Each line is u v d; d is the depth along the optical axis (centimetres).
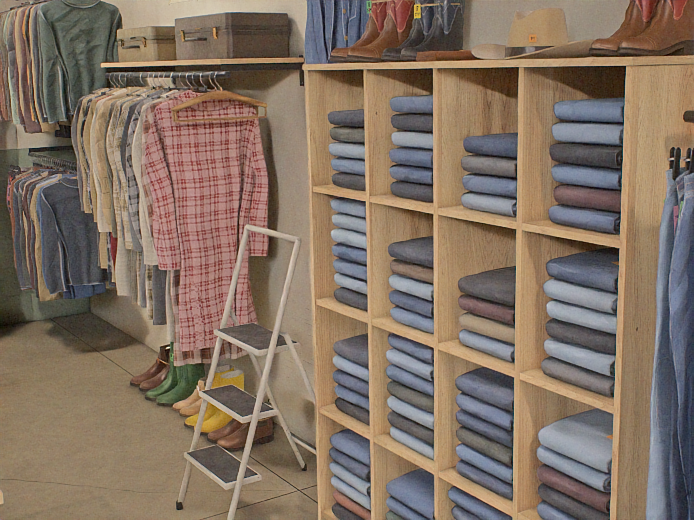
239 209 429.0
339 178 329.5
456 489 293.9
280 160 439.5
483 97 283.5
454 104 277.9
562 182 245.0
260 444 450.2
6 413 498.4
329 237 345.2
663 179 226.5
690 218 196.0
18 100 565.8
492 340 274.0
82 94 536.5
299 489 401.5
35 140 663.1
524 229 251.2
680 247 196.1
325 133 337.5
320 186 336.6
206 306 422.1
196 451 382.4
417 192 293.8
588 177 235.6
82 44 531.6
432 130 284.3
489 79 283.7
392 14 323.6
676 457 211.5
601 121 231.3
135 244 436.7
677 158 200.9
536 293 258.7
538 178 252.5
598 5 274.1
